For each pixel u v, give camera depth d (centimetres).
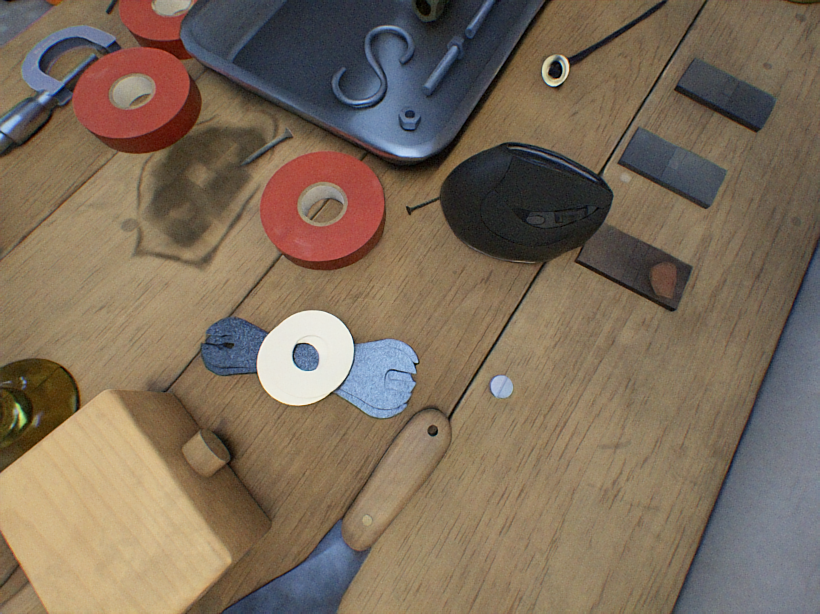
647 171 31.2
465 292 28.6
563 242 26.4
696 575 23.2
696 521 24.3
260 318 27.8
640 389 26.7
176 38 32.9
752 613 19.3
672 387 26.7
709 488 24.9
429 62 34.8
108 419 19.8
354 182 29.0
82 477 19.0
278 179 29.0
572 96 34.1
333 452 25.2
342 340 25.9
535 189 24.5
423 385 26.5
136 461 19.2
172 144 32.0
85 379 26.4
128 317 27.7
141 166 31.4
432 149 27.5
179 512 18.6
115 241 29.4
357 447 25.3
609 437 25.7
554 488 24.8
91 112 30.5
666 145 31.9
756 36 36.4
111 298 28.1
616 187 31.4
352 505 23.2
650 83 34.6
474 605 22.8
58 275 28.5
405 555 23.5
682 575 23.4
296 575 22.7
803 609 17.6
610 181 31.5
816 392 23.2
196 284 28.5
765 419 25.3
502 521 24.2
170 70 31.8
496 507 24.4
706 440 25.7
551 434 25.7
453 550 23.7
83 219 29.9
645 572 23.4
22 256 28.9
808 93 34.5
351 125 28.0
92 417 19.8
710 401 26.5
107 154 31.7
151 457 19.3
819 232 30.5
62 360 26.7
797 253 29.9
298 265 29.0
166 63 32.1
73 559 18.0
